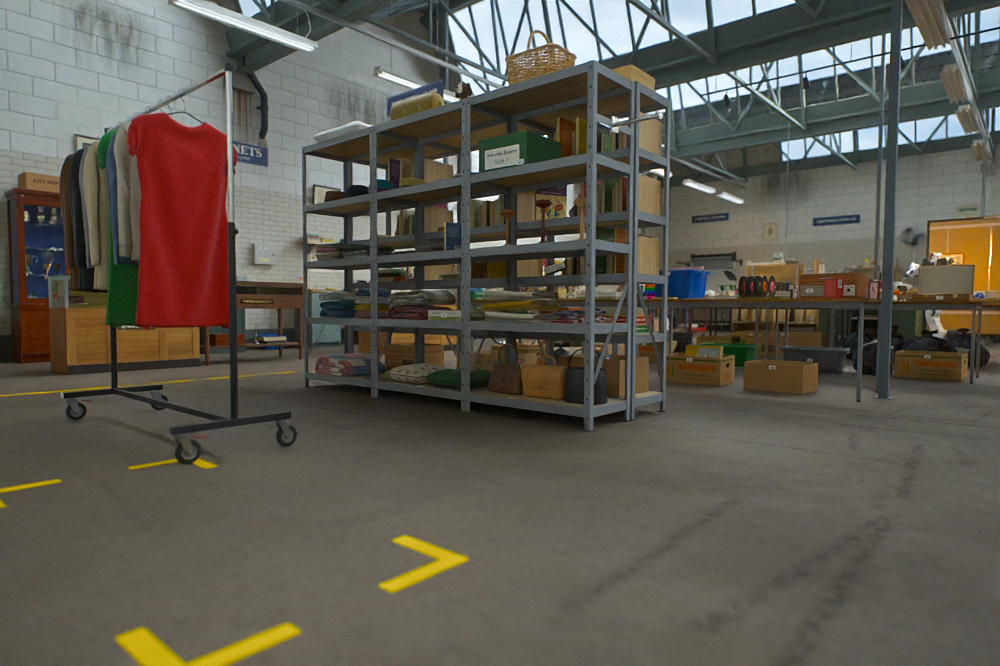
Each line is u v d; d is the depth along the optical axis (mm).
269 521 1873
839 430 3318
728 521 1892
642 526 1845
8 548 1656
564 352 6291
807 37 8110
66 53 7488
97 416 3633
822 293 4641
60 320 5867
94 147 3112
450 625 1266
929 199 14583
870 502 2084
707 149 13511
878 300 4498
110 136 3030
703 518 1918
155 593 1400
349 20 7322
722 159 17478
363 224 10833
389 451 2787
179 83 8468
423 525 1845
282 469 2471
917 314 9742
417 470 2465
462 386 3848
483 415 3727
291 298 7471
